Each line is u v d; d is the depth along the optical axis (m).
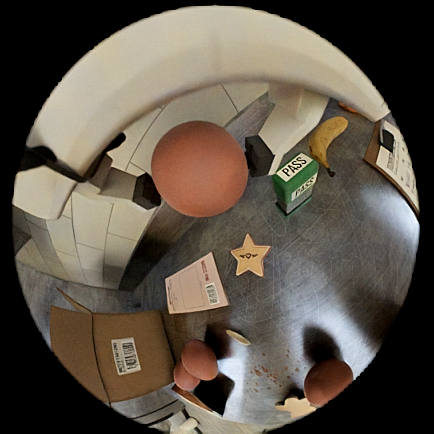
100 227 0.169
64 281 0.165
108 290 0.360
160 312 0.238
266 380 0.052
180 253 0.261
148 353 0.126
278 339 0.079
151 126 0.109
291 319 0.083
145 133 0.112
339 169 0.088
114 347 0.084
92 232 0.163
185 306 0.186
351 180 0.073
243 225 0.174
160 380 0.083
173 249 0.288
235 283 0.149
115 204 0.160
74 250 0.152
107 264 0.257
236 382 0.068
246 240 0.155
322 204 0.101
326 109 0.101
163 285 0.269
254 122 0.138
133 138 0.108
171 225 0.239
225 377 0.081
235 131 0.143
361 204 0.060
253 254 0.141
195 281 0.192
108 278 0.315
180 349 0.154
